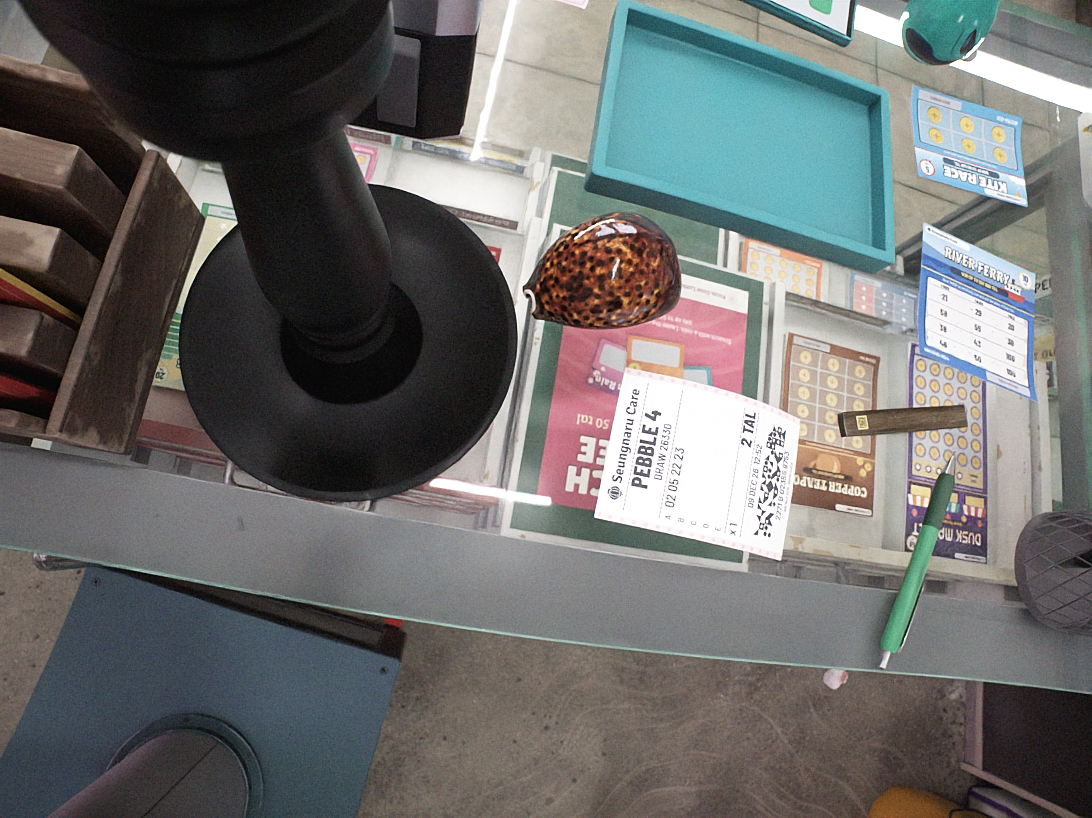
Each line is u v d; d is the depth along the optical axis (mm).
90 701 727
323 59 91
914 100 401
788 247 351
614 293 284
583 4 356
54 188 190
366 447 281
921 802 1141
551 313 302
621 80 347
